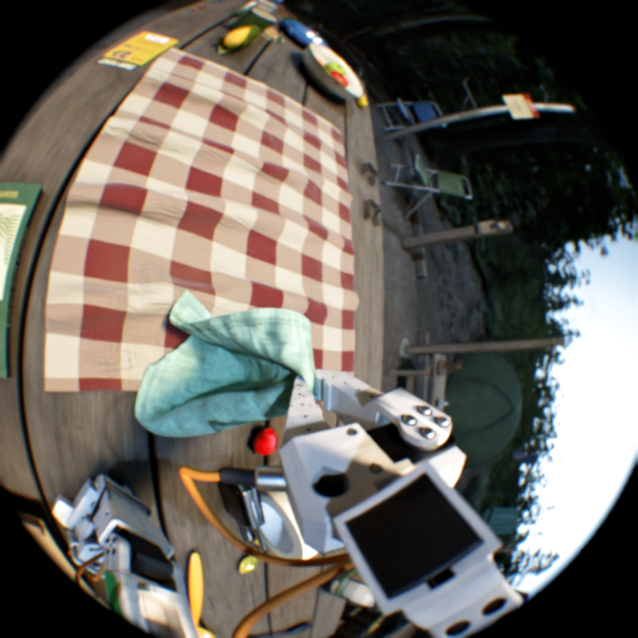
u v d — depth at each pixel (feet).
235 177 1.004
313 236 1.310
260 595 0.816
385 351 7.132
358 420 0.405
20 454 0.269
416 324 9.123
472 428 10.974
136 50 0.445
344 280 1.540
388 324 7.350
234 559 0.795
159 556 0.289
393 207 8.653
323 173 1.484
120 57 0.396
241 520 0.752
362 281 1.701
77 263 0.542
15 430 0.285
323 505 0.210
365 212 1.821
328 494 0.278
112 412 0.604
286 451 0.295
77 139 0.443
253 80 1.065
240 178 1.023
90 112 0.440
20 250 0.343
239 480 0.287
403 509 0.164
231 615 0.625
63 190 0.486
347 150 1.768
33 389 0.391
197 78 0.792
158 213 0.709
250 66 1.130
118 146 0.589
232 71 0.945
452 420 11.022
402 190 9.764
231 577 0.746
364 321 1.681
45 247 0.442
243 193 1.037
